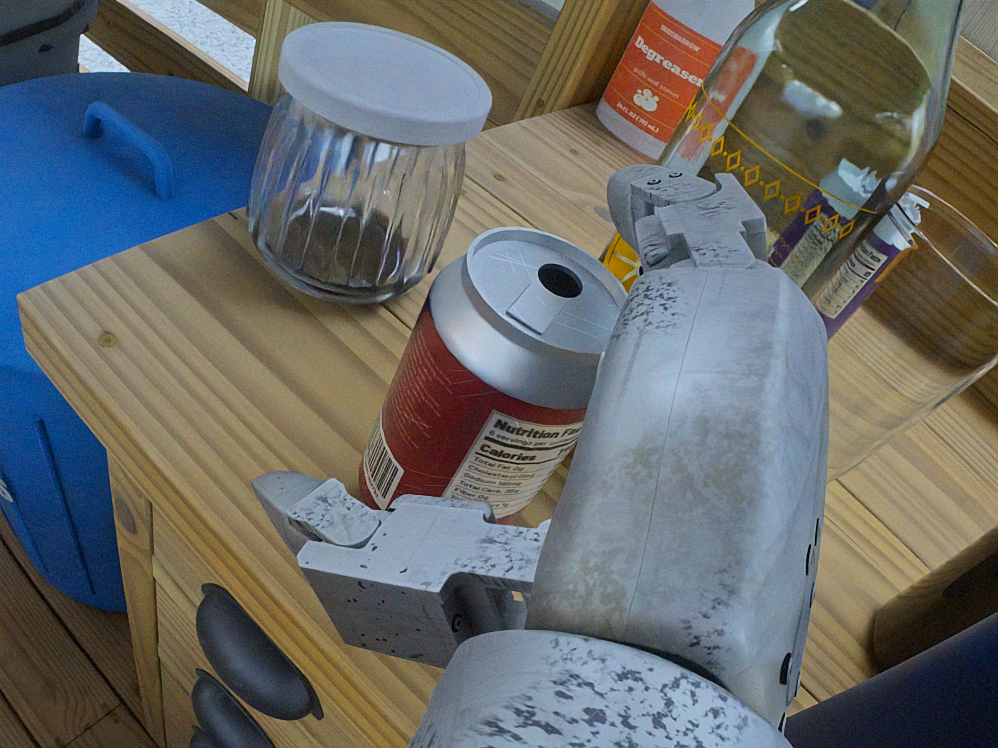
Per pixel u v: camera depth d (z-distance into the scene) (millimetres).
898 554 365
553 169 506
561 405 194
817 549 121
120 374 288
